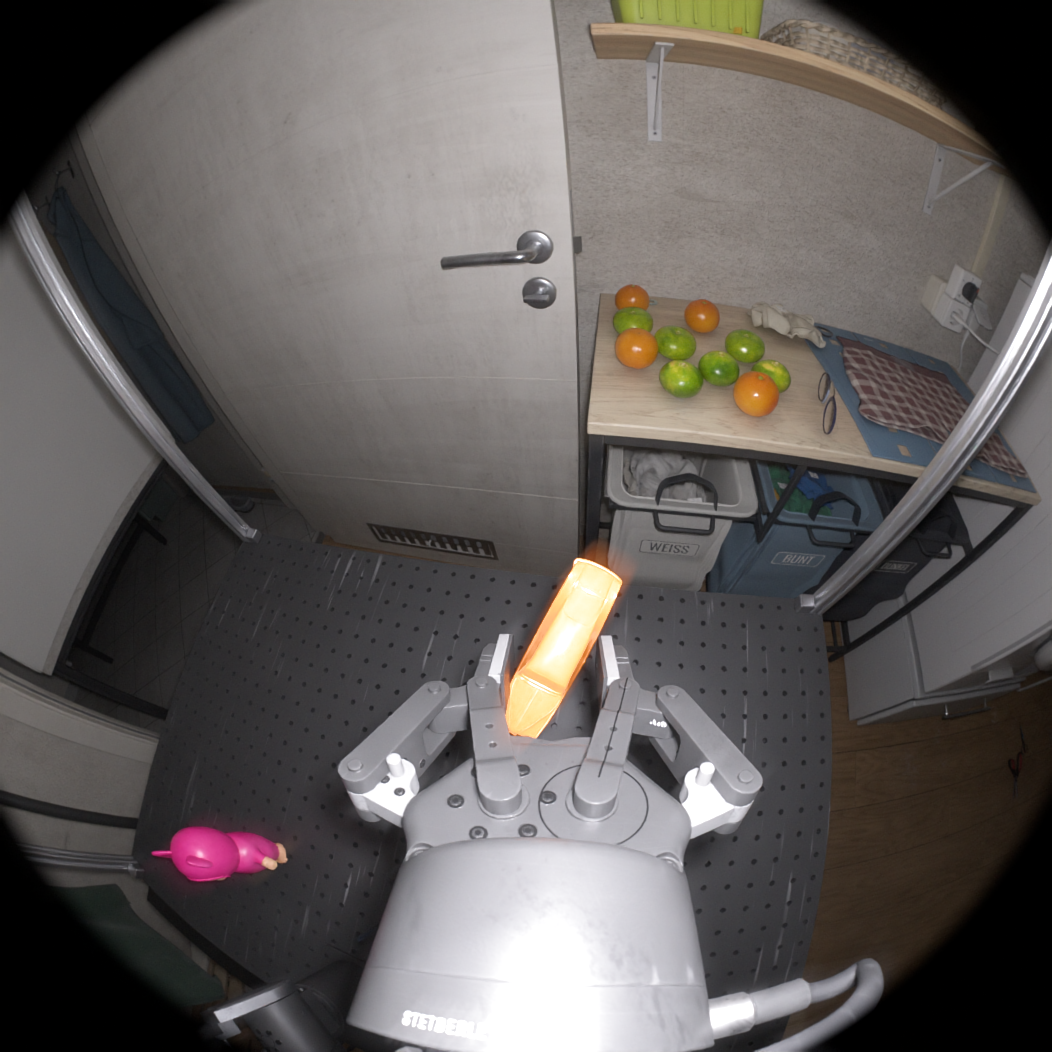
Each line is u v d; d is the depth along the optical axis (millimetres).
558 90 298
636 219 572
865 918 488
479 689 147
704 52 235
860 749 837
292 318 671
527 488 980
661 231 579
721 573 871
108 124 218
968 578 522
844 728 893
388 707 391
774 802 282
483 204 454
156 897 216
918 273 434
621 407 482
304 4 164
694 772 107
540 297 540
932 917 368
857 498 612
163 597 1473
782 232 505
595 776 95
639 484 814
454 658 420
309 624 461
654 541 731
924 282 441
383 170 416
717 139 406
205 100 263
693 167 462
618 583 183
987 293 365
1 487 370
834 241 475
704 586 1267
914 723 820
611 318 630
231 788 330
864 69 142
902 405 438
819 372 507
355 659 427
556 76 281
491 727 122
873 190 359
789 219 479
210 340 740
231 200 442
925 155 246
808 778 287
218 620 472
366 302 625
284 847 292
